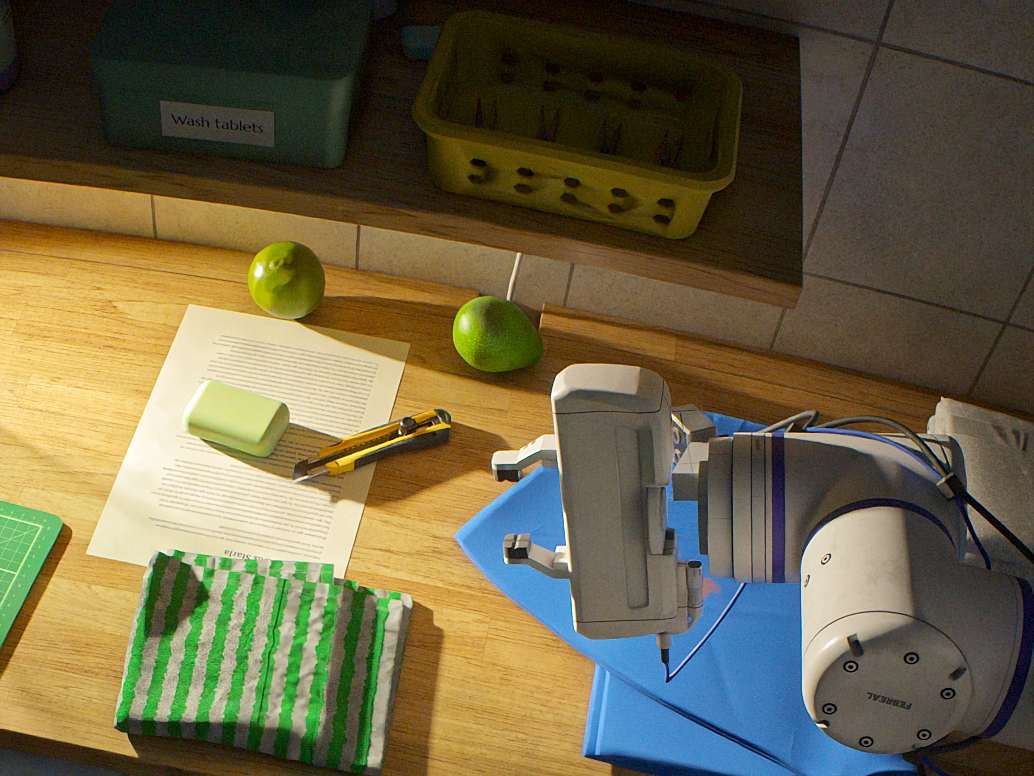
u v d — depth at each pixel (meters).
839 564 0.801
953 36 0.943
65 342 1.277
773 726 1.066
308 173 0.893
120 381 1.253
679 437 0.988
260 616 1.115
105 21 0.861
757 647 1.099
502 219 0.872
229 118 0.870
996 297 1.146
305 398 1.242
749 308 1.243
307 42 0.847
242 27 0.856
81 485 1.198
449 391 1.247
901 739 0.790
